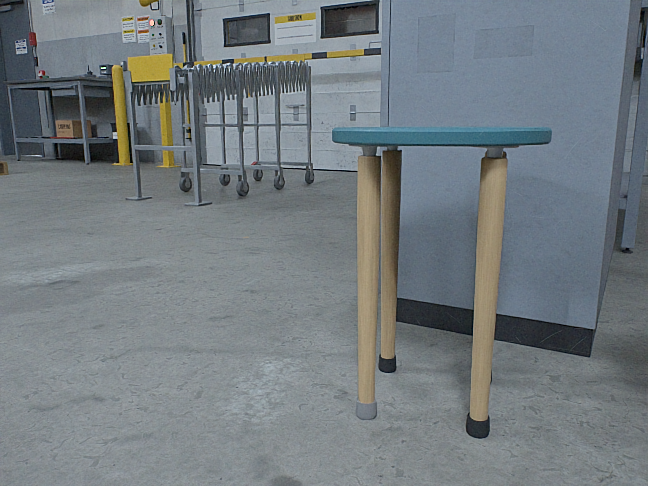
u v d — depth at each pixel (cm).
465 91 107.8
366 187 76.3
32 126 773.0
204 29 563.8
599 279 102.1
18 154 676.1
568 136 100.2
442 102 110.4
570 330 106.8
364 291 79.7
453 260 115.5
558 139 101.1
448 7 106.4
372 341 81.6
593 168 99.1
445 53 108.3
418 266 119.8
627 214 187.9
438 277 117.9
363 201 76.9
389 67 115.2
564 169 101.5
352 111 497.8
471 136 66.2
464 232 113.2
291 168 543.2
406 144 67.9
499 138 66.9
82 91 598.2
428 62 110.3
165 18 585.0
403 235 120.2
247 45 541.4
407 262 120.9
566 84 98.7
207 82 305.7
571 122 99.5
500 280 111.4
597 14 94.3
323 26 496.3
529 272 108.2
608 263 139.3
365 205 76.9
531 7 99.2
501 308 112.3
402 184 118.0
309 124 400.3
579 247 102.8
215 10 552.6
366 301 80.0
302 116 525.4
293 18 510.1
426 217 116.7
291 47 517.3
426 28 109.3
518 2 100.1
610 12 93.3
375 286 79.9
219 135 580.0
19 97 775.4
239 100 328.4
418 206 117.2
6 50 770.0
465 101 108.1
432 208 115.7
